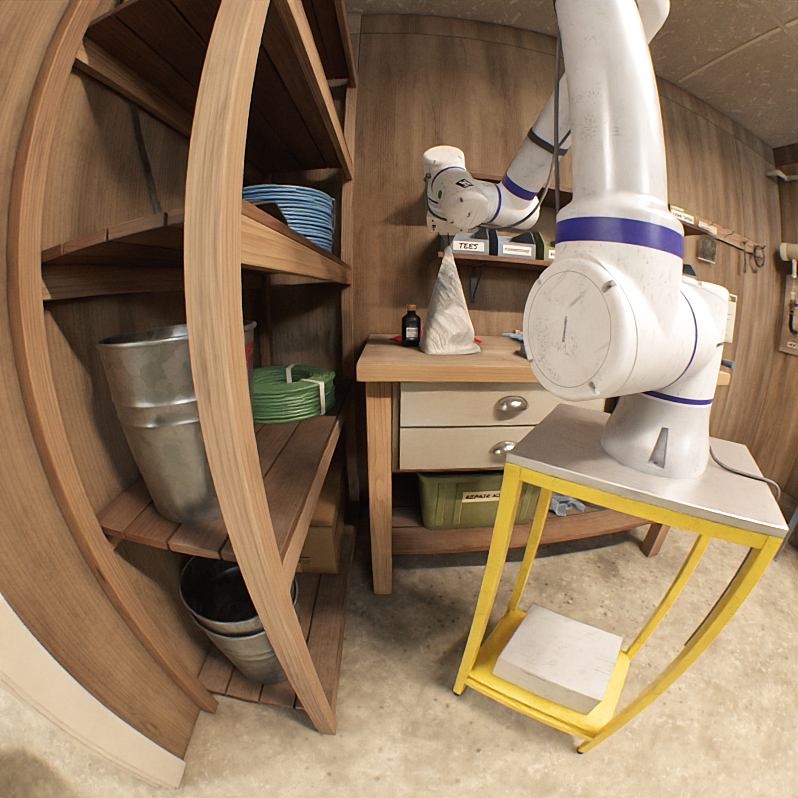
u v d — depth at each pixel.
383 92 1.122
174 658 0.511
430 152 0.674
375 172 1.242
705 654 0.622
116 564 0.429
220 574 0.744
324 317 1.417
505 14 0.903
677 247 0.252
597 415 0.639
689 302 0.312
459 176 0.631
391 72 1.088
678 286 0.270
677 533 1.283
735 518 0.272
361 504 1.693
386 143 1.202
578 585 1.106
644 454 0.405
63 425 0.354
